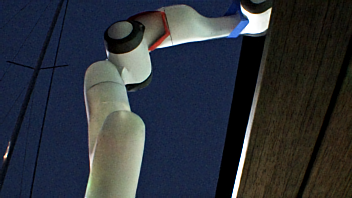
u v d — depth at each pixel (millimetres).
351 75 836
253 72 4556
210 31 1634
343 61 848
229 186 5631
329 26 774
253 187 1039
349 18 762
